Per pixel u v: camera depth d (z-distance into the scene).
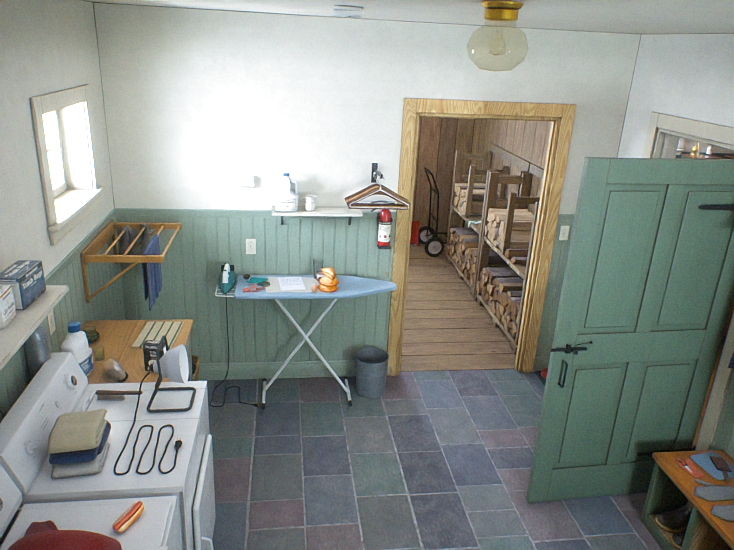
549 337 4.934
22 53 2.679
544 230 4.576
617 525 3.441
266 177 4.181
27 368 2.722
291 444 3.971
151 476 2.285
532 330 4.868
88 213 3.517
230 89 3.951
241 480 3.630
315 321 4.610
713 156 11.266
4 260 2.502
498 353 5.299
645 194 2.977
